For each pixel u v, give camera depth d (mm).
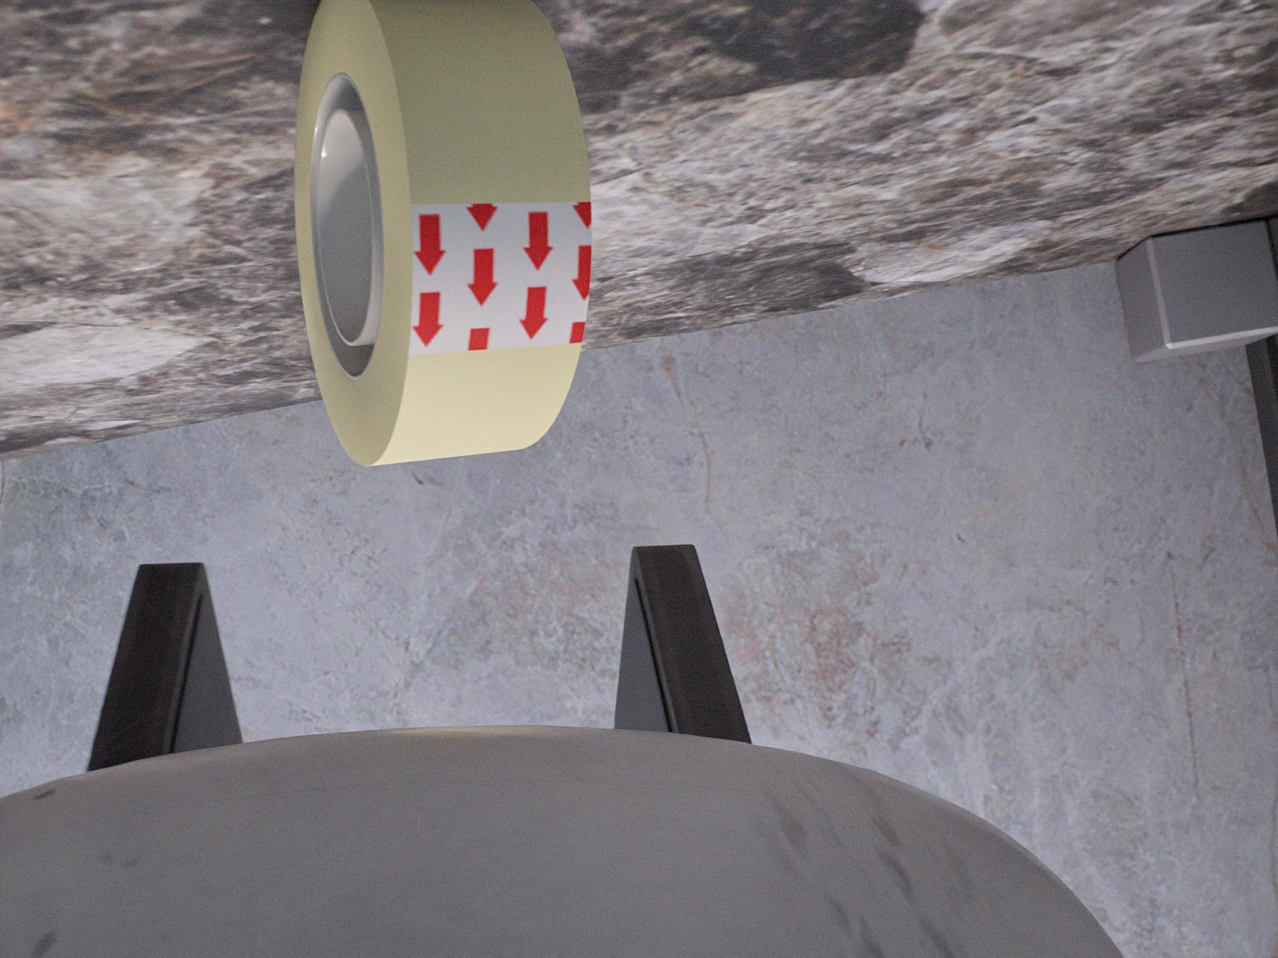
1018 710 378
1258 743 365
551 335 117
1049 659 377
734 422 397
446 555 412
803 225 273
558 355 119
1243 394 370
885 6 155
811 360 394
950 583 384
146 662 65
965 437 384
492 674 408
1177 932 367
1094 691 375
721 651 68
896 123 207
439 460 414
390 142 110
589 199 114
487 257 110
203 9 128
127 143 162
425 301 109
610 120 185
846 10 155
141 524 432
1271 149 257
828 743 388
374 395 125
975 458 384
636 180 219
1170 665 371
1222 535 369
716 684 66
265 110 159
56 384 318
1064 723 376
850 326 392
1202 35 179
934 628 384
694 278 314
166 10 126
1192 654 370
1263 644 366
